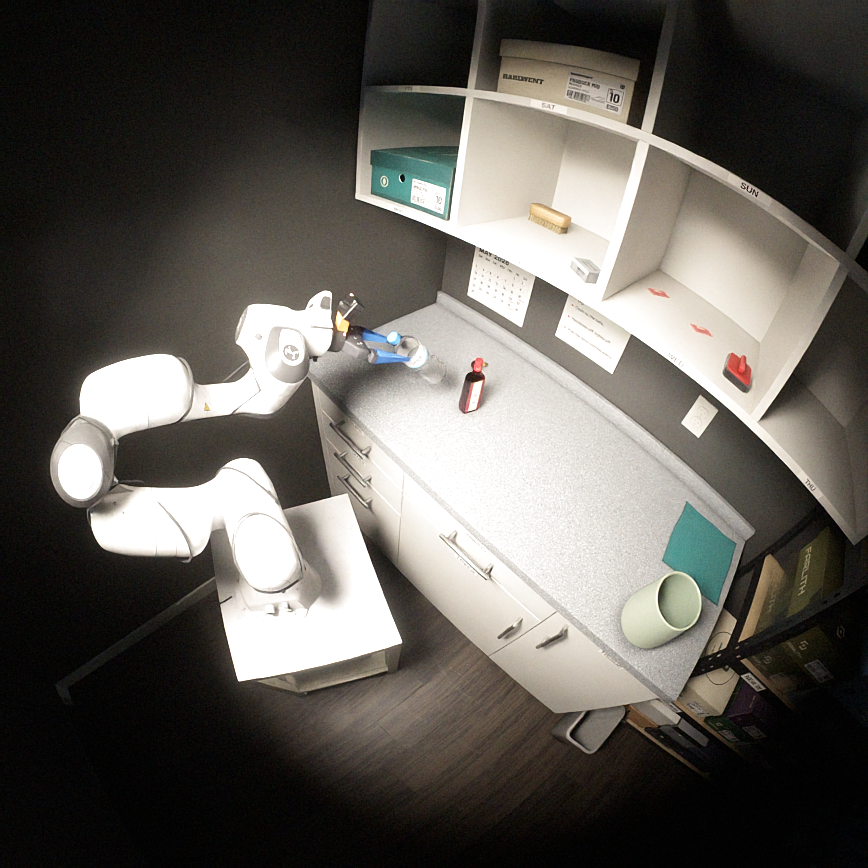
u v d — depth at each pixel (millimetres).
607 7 318
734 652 626
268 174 698
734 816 729
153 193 526
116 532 409
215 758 1008
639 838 790
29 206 313
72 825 415
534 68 412
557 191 873
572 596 784
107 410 402
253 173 669
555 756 1166
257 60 446
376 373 1179
